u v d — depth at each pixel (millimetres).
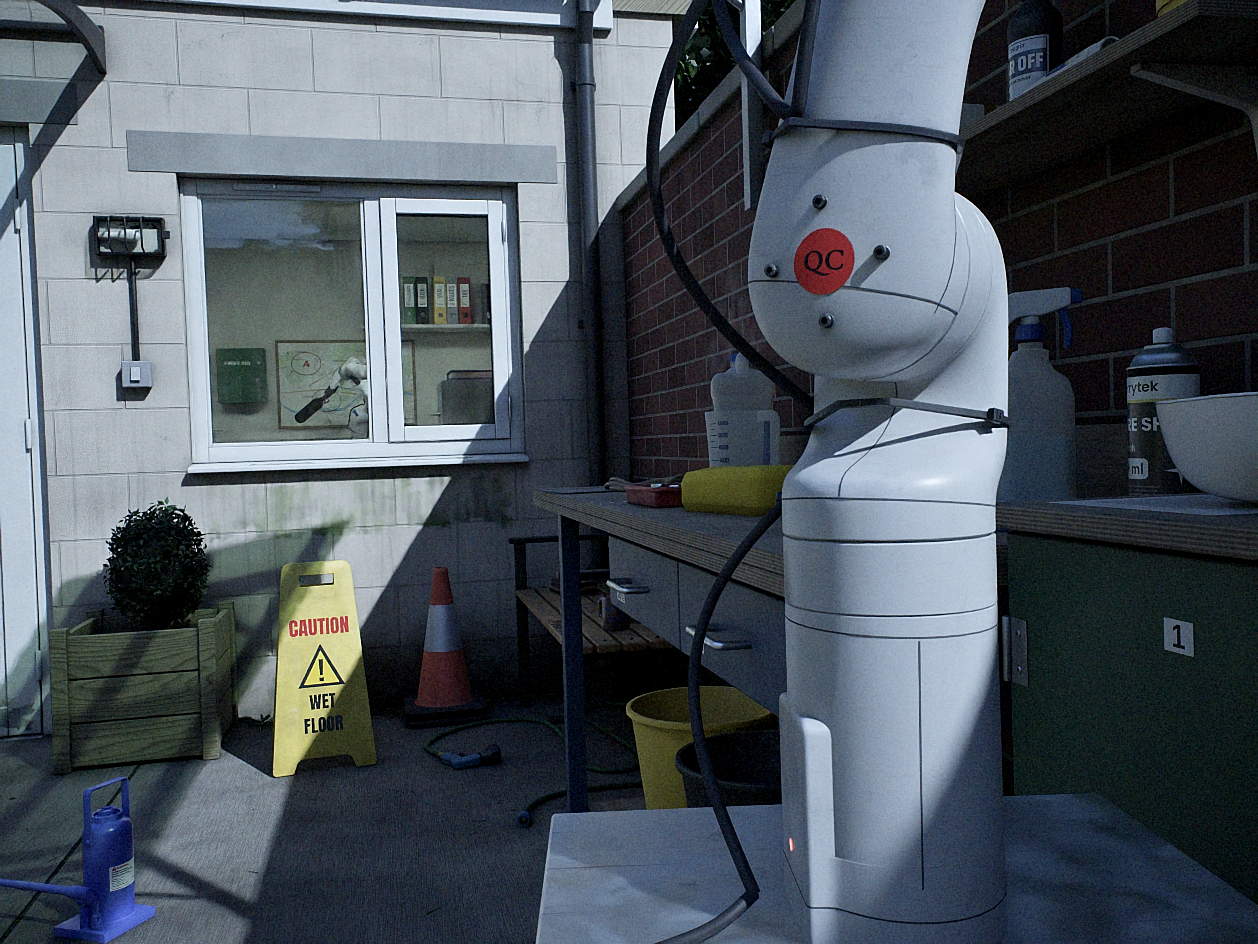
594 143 4066
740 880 529
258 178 3920
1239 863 621
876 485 440
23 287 3757
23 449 3759
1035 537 798
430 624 3806
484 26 4041
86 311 3755
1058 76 1179
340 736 3282
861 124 420
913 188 415
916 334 428
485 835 2668
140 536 3549
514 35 4066
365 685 3341
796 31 2373
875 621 441
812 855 454
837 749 452
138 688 3375
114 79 3763
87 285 3754
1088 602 741
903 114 415
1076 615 754
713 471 1408
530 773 3156
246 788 3112
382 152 3963
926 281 419
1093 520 709
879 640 441
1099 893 505
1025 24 1410
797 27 2353
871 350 429
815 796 454
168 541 3553
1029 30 1407
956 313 439
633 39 4168
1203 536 615
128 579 3551
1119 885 513
